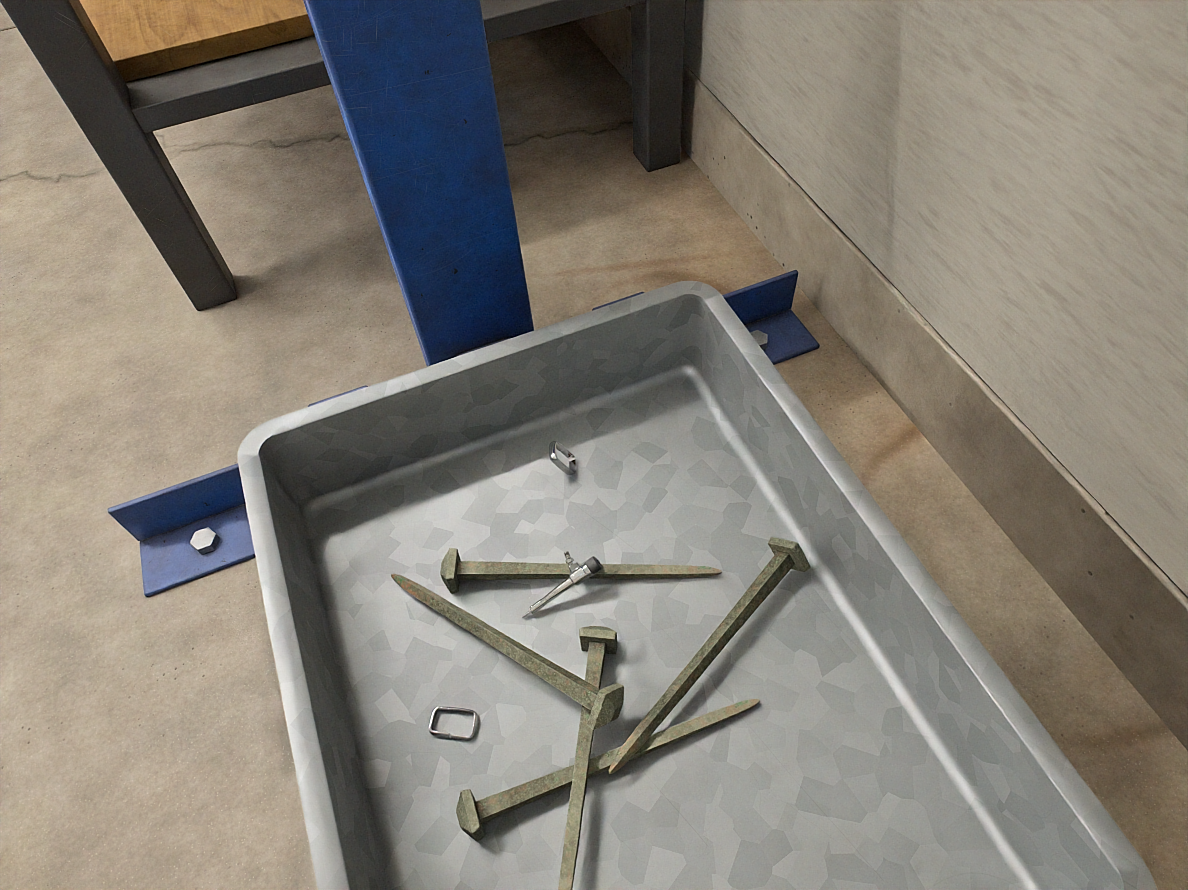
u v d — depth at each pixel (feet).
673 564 1.432
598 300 2.491
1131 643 1.687
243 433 2.254
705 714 1.254
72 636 1.919
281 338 2.464
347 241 2.716
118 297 2.609
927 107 1.722
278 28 2.165
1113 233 1.407
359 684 1.333
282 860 1.611
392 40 1.218
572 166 2.896
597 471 1.557
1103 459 1.606
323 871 0.973
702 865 1.151
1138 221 1.354
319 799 1.022
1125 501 1.591
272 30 2.163
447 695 1.314
